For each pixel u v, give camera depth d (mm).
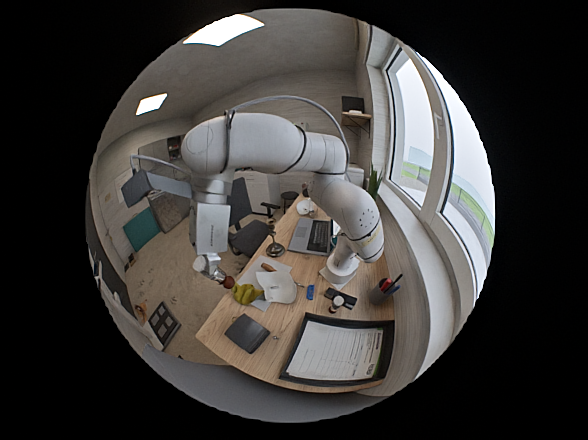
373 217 183
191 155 112
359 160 1608
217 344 244
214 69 743
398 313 272
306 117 1694
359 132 1513
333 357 217
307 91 1438
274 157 150
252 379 197
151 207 1754
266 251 659
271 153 144
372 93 649
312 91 1416
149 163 1431
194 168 127
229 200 1163
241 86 1588
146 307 549
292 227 856
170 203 2015
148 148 1273
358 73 808
